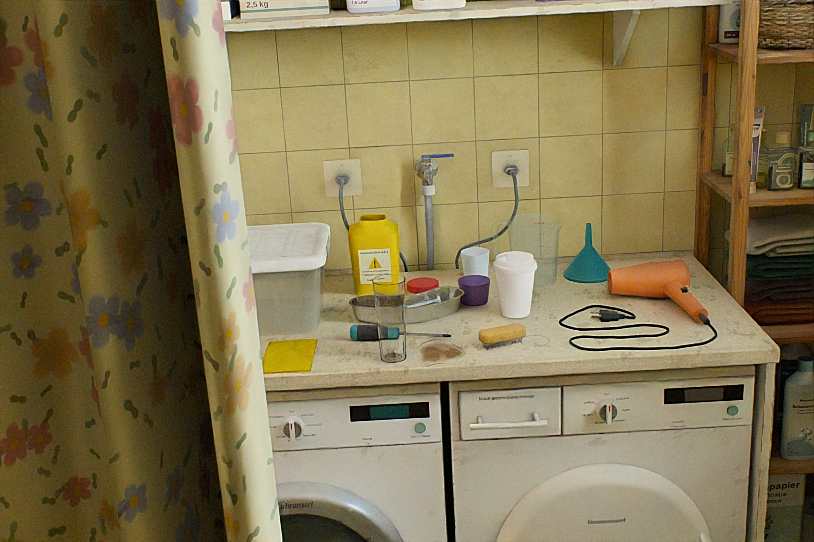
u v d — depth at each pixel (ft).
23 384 1.679
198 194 1.335
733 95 7.999
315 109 7.976
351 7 7.189
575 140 8.088
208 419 1.748
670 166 8.167
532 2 7.336
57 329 1.719
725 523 6.956
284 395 6.589
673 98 7.998
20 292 1.654
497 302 7.459
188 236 1.362
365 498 6.848
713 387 6.622
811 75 7.962
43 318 1.699
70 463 1.786
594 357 6.436
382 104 7.973
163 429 1.562
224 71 1.397
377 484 6.816
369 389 6.587
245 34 7.790
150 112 1.519
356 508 6.721
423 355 6.600
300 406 6.615
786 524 8.551
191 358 1.679
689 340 6.611
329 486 6.763
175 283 1.608
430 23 7.788
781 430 8.062
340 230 8.283
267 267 6.822
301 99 7.950
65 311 1.710
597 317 7.004
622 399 6.638
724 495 6.888
